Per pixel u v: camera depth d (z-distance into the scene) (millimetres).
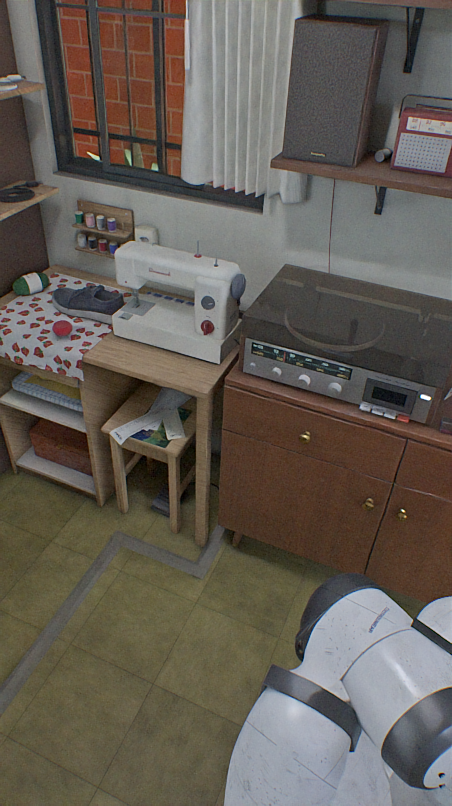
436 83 1403
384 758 521
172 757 1565
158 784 1513
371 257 1721
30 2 1711
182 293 2084
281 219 1768
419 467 1501
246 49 1483
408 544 1678
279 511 1828
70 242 2162
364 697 538
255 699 1695
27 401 2119
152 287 2125
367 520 1690
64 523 2179
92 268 2191
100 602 1925
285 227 1778
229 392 1624
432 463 1476
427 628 577
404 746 497
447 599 632
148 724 1630
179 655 1792
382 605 596
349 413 1507
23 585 1964
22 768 1530
